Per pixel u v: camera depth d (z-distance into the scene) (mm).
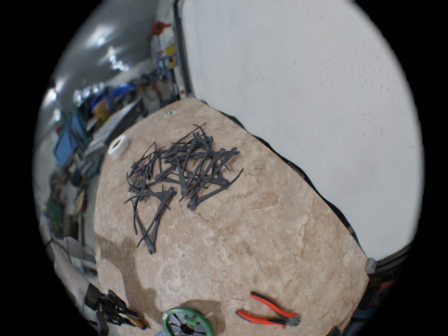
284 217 271
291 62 193
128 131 677
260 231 258
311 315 92
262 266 207
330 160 232
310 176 326
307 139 289
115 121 980
